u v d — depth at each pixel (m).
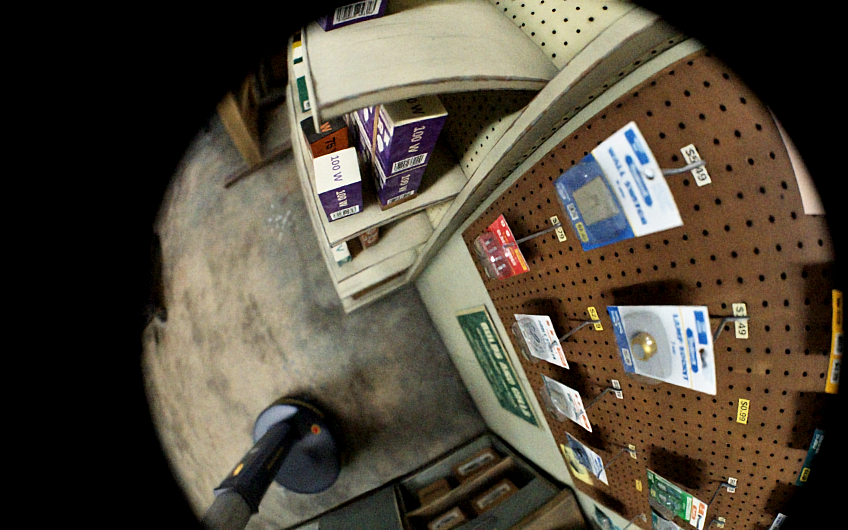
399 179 0.352
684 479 0.334
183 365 0.884
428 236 0.787
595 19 0.120
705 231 0.191
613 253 0.311
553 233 0.389
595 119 0.223
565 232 0.367
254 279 1.152
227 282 1.065
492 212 0.499
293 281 1.262
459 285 0.903
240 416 1.083
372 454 1.426
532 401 0.829
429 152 0.315
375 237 0.670
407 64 0.141
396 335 1.507
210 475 0.890
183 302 0.892
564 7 0.127
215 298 1.026
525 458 1.286
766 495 0.169
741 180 0.131
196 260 0.934
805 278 0.106
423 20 0.141
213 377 1.008
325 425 1.113
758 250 0.146
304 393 1.281
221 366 1.042
